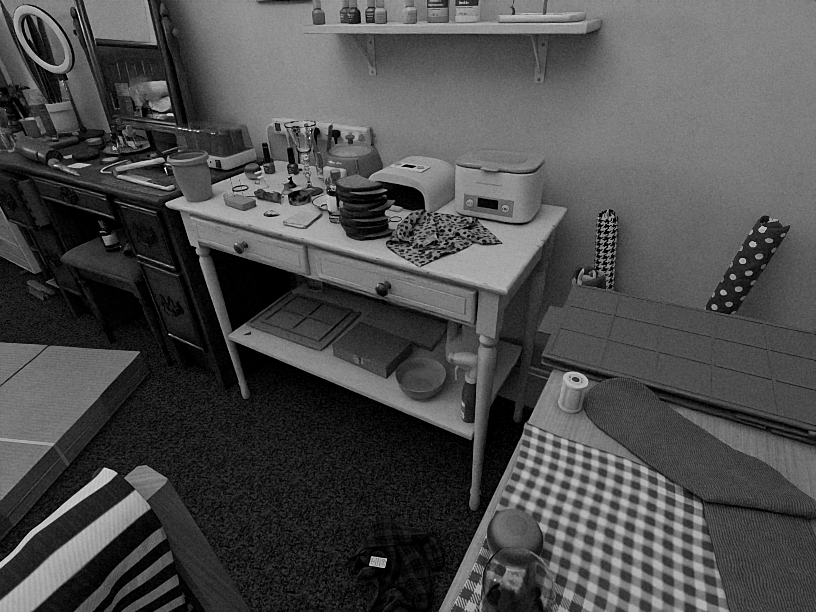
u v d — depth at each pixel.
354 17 1.170
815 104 0.889
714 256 1.107
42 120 1.765
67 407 1.544
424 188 1.115
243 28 1.479
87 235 1.907
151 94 1.656
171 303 1.589
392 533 1.194
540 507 0.484
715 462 0.521
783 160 0.954
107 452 1.514
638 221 1.155
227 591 0.395
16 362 1.751
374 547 1.188
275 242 1.147
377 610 1.077
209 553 0.376
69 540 0.288
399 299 1.024
